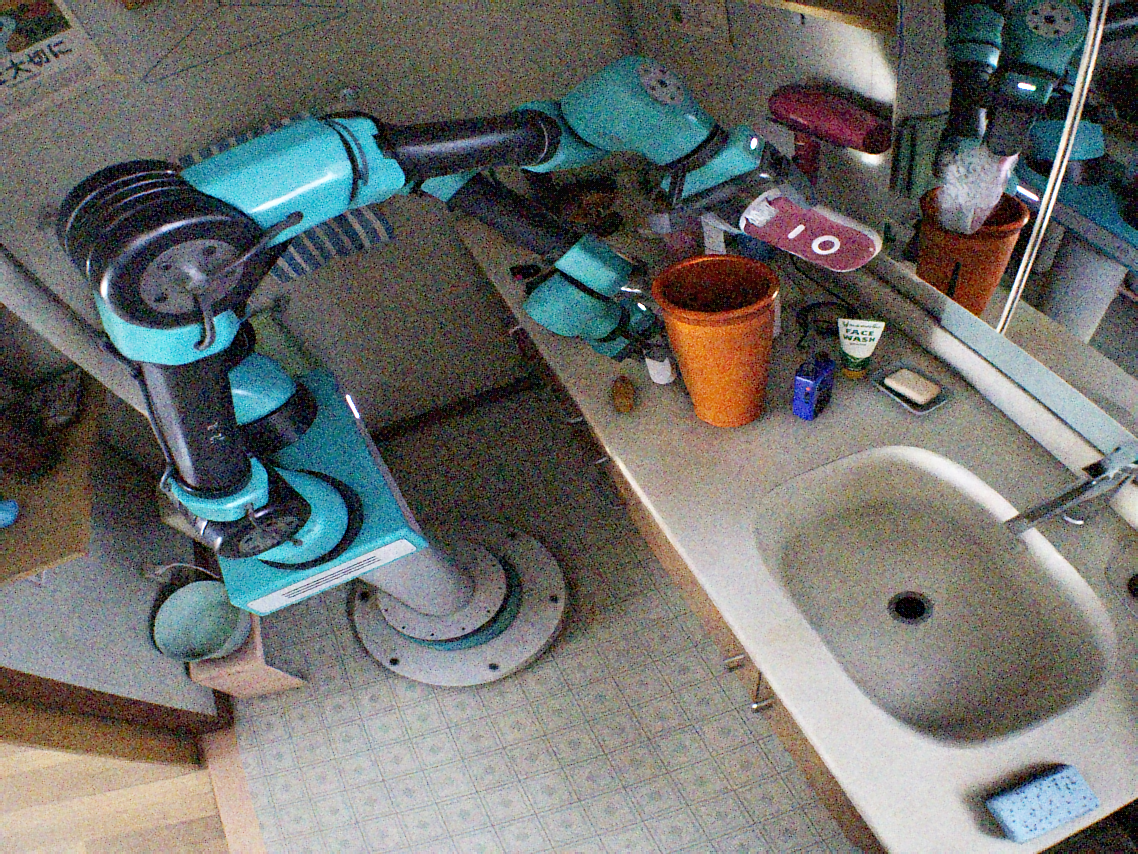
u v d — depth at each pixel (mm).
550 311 830
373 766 1387
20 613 1078
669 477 934
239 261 375
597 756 1337
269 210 384
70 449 1236
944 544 911
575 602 1618
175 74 1022
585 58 1290
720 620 987
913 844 548
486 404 2143
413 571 1295
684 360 844
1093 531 747
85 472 1174
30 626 1083
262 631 1696
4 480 1214
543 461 1943
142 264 338
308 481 864
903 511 957
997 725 652
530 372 2101
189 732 1458
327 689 1548
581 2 1172
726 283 837
